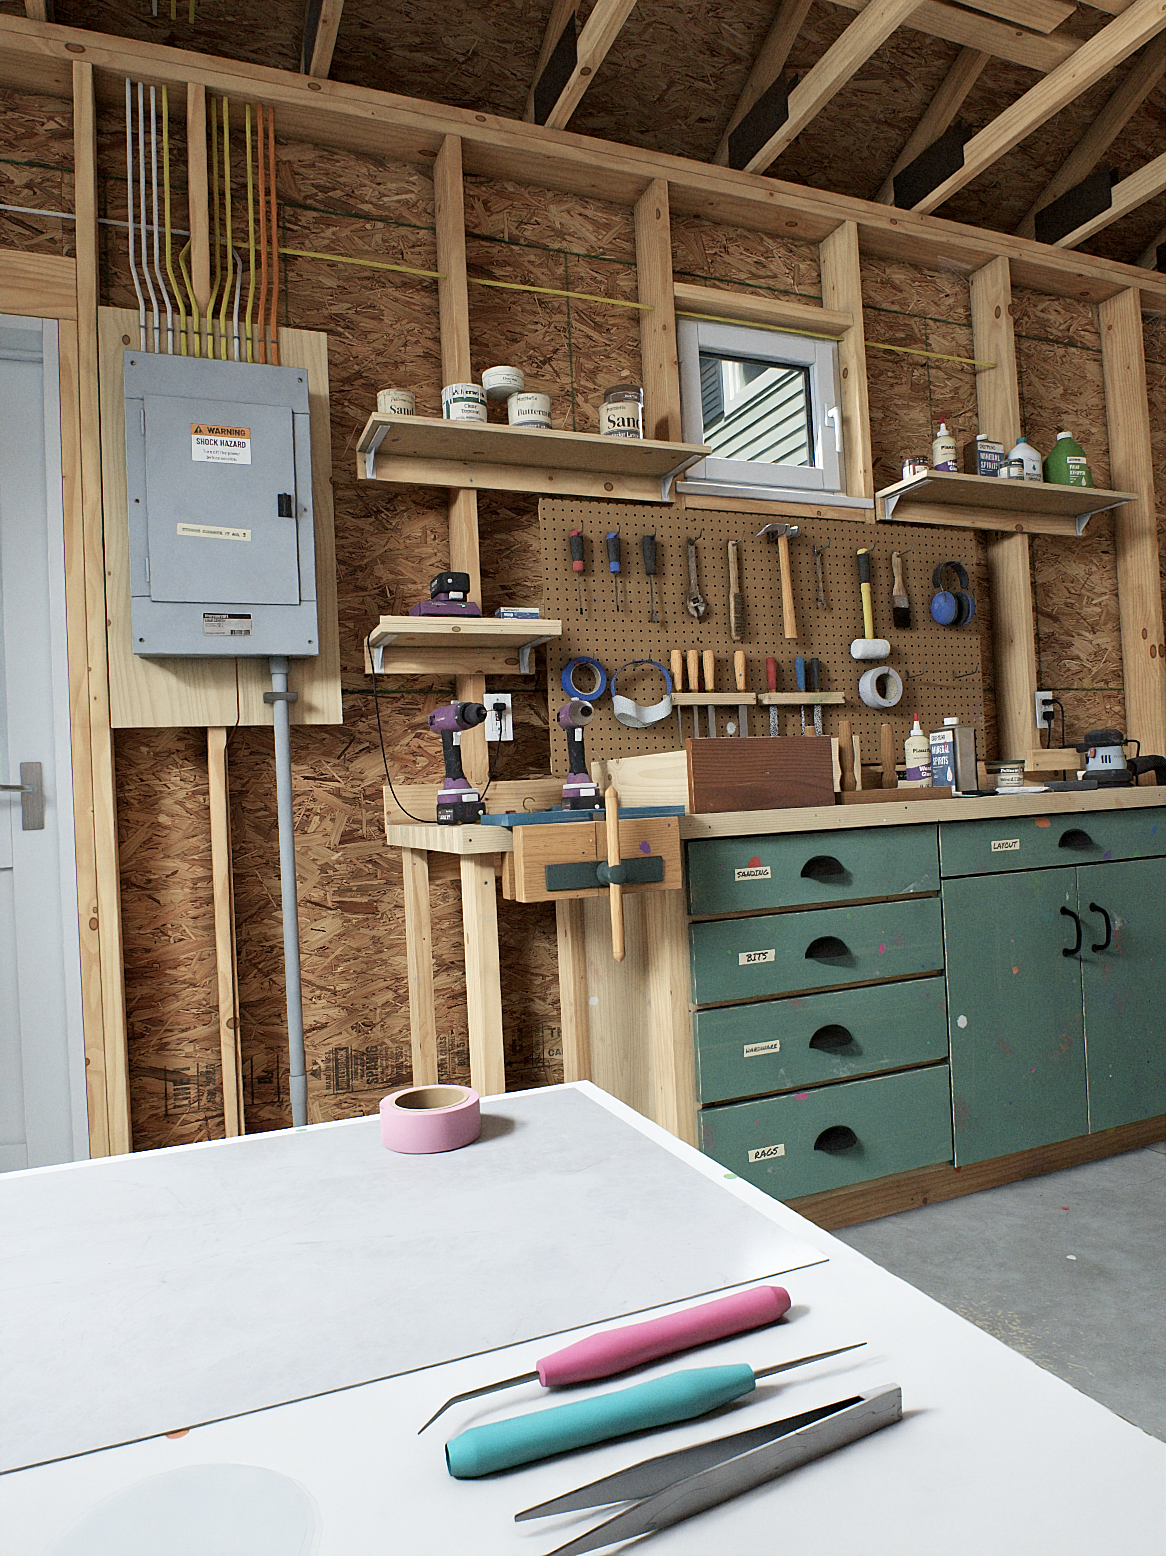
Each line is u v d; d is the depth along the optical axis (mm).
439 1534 254
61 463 2088
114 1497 272
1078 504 3046
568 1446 283
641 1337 327
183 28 2360
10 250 2060
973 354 3255
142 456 2025
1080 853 2273
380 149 2485
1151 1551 234
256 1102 2326
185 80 2205
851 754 2083
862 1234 2043
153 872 2258
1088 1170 2304
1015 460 2863
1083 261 3274
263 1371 332
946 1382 309
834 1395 306
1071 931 2254
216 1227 452
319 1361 337
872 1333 340
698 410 2745
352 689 2445
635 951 2106
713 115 2837
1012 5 2299
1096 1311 1691
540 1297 375
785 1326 348
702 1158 514
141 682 2116
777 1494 263
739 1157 1904
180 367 2058
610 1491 261
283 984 2359
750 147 2761
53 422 2083
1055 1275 1825
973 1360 320
